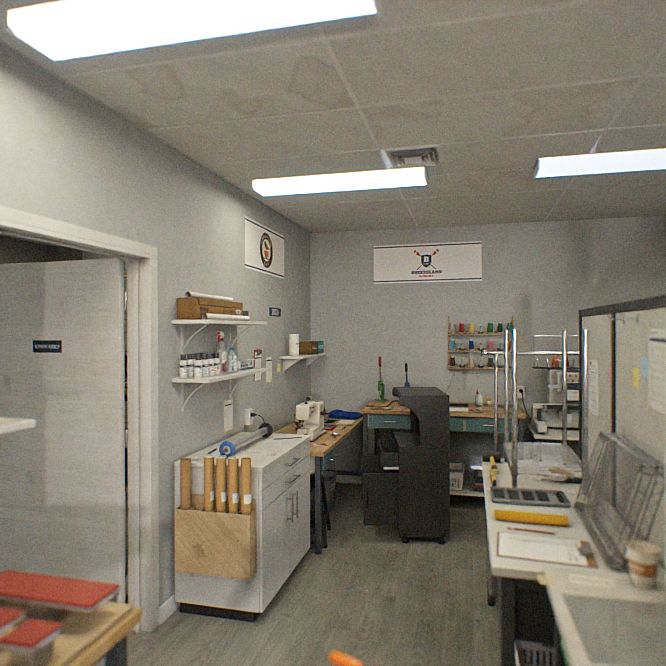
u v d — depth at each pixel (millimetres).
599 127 2799
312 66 2144
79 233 2349
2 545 3085
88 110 2424
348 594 3299
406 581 3468
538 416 4852
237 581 2987
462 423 4735
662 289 4974
